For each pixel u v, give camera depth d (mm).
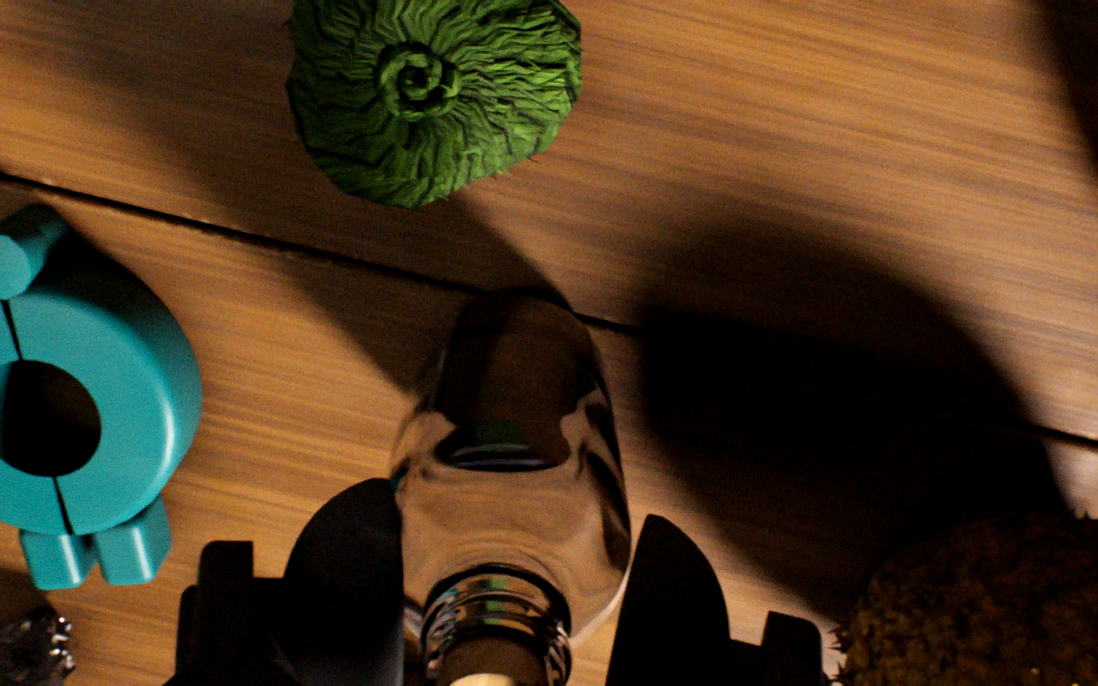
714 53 195
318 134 170
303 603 125
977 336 210
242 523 237
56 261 211
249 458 231
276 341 221
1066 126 195
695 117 200
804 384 216
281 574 241
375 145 165
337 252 214
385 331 219
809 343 213
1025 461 219
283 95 204
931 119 197
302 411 227
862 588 232
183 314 221
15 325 202
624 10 194
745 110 198
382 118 163
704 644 122
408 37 159
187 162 210
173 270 218
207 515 237
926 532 226
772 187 203
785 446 221
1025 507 222
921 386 215
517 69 159
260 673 105
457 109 162
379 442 228
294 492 234
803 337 213
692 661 120
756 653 130
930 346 212
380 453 229
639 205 206
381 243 212
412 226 211
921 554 206
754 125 199
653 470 226
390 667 117
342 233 212
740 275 209
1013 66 192
